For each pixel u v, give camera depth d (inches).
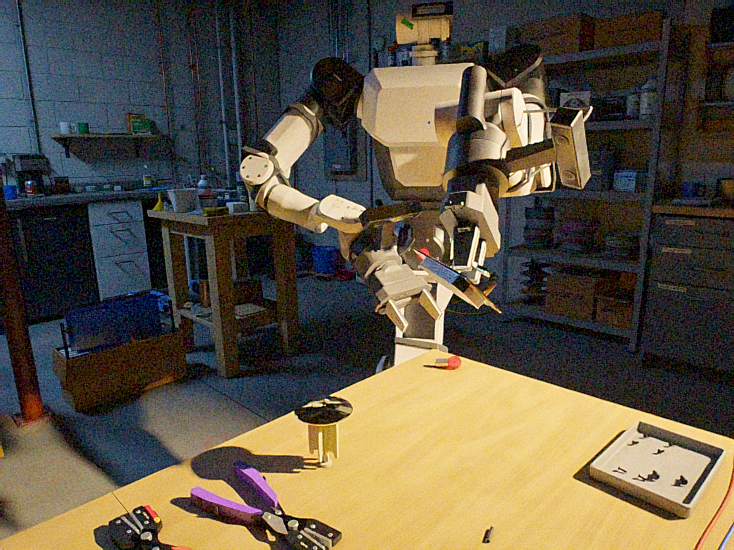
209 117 193.13
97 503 21.29
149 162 179.50
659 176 119.10
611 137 125.09
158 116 179.19
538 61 40.29
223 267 99.48
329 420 22.09
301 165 212.39
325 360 113.05
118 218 151.85
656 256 98.93
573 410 28.60
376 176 183.54
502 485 22.16
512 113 26.64
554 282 125.79
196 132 190.32
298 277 191.80
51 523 20.06
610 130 124.50
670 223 96.11
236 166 204.78
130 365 95.61
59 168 159.30
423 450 24.98
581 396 30.26
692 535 18.84
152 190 162.27
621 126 107.20
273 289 176.17
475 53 140.78
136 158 176.04
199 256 199.22
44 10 149.39
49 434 83.15
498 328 132.20
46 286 141.52
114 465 74.45
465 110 25.57
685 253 95.21
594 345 119.02
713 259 92.10
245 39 198.63
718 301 92.72
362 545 18.82
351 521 20.10
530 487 21.97
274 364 111.17
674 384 97.75
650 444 24.80
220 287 99.68
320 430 22.88
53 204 139.35
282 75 210.61
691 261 94.73
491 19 141.59
